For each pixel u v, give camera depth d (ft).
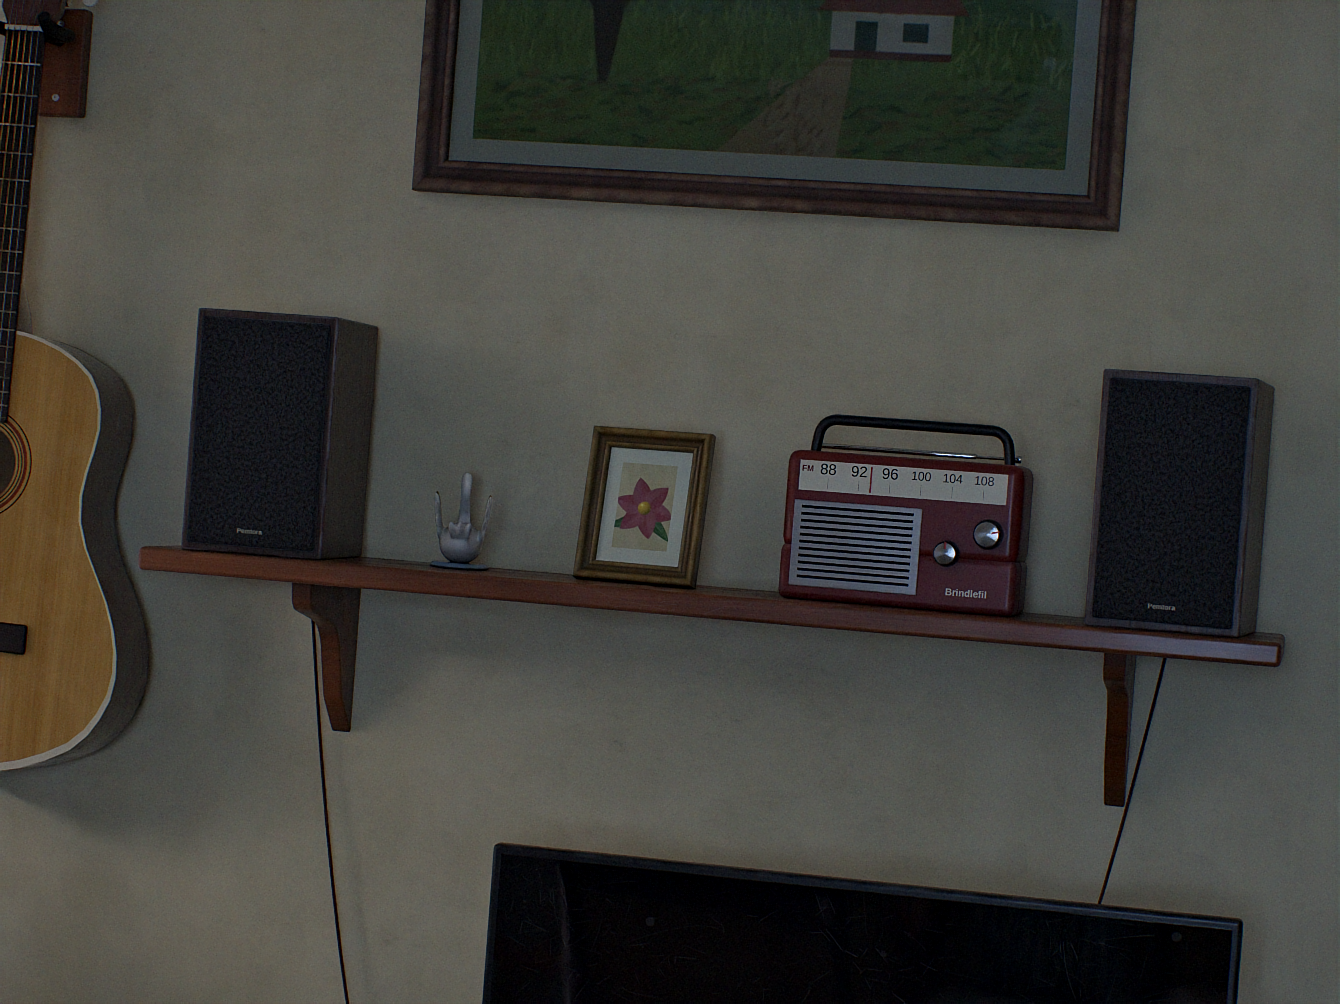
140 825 11.047
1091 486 10.333
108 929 11.071
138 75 11.066
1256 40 10.226
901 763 10.464
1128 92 10.252
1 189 10.732
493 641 10.772
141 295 11.058
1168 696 10.275
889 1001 9.541
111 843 11.070
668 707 10.637
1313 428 10.179
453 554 10.342
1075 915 9.421
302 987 10.913
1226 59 10.247
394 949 10.842
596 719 10.691
